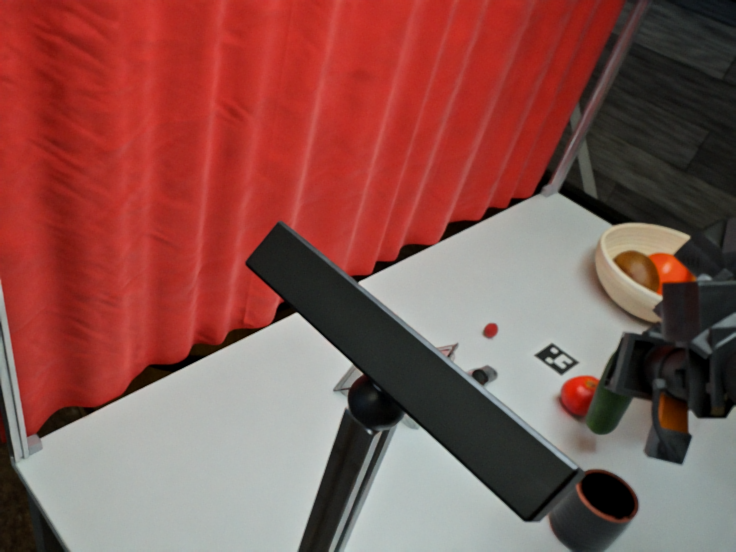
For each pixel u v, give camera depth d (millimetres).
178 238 935
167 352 1082
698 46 2351
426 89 1048
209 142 866
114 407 1034
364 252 1253
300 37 842
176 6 724
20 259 790
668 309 736
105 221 823
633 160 2651
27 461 958
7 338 801
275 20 809
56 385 987
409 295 1261
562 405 1108
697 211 2540
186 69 776
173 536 899
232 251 1013
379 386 306
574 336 1222
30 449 955
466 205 1411
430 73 1031
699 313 701
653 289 1219
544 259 1368
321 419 1050
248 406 1056
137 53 720
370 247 1246
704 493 1013
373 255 1260
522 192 1503
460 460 282
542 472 266
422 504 962
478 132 1218
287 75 872
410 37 969
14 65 656
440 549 917
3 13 618
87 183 777
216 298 1069
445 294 1271
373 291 1261
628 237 1341
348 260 1250
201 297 1067
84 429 1002
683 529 968
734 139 2367
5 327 789
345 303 323
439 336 1194
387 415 328
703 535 964
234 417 1039
